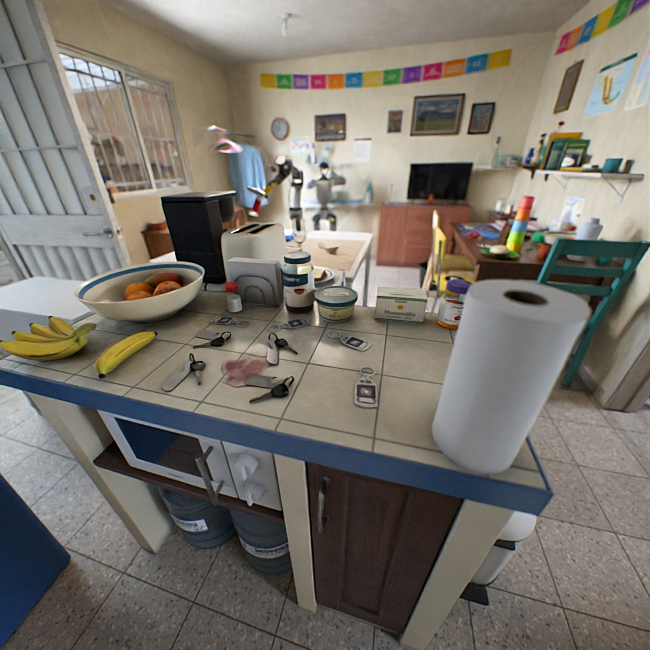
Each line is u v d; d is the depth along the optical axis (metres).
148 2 2.145
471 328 0.306
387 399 0.484
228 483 0.634
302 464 0.498
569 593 0.927
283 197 4.240
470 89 3.109
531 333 0.261
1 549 0.807
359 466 0.410
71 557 1.041
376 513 0.522
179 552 1.054
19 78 1.258
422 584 0.612
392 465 0.389
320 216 3.656
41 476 1.325
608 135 1.862
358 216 4.089
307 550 0.671
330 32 2.729
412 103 3.303
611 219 1.759
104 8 2.127
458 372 0.337
